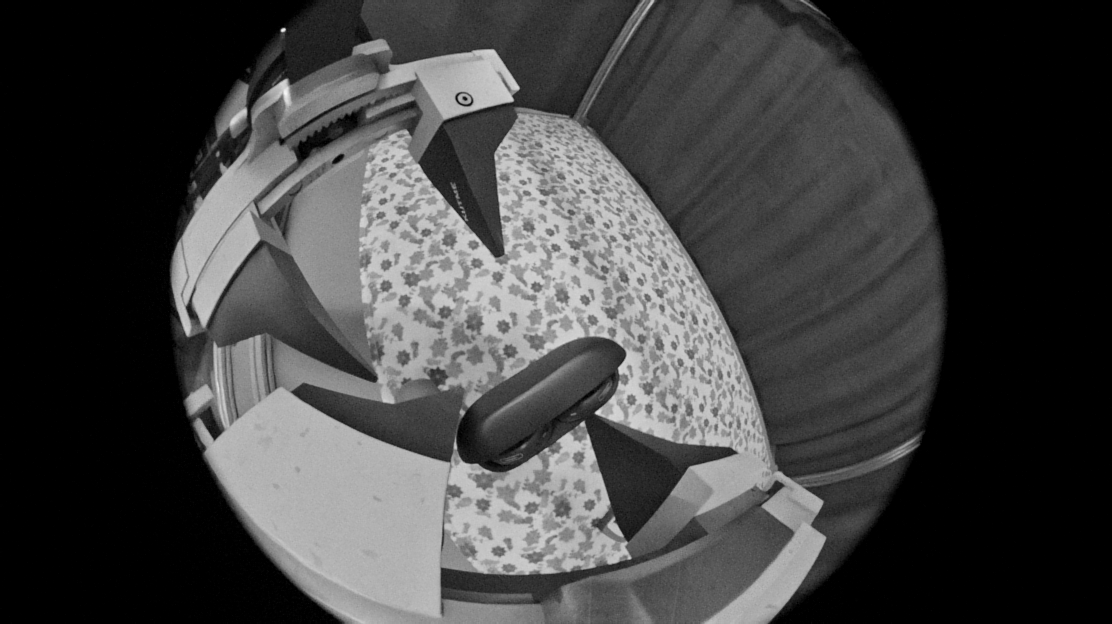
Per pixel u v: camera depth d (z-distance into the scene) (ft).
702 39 0.892
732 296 1.617
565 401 0.250
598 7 1.006
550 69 1.659
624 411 1.020
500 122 0.269
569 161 1.755
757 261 1.318
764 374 1.416
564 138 1.936
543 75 1.714
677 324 1.389
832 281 0.864
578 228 1.421
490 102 0.245
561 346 0.319
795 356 1.160
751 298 1.463
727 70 0.920
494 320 0.994
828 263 0.855
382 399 0.688
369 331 0.766
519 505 0.690
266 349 0.462
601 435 0.293
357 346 0.723
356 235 0.890
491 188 0.294
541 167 1.583
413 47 0.898
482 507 0.641
